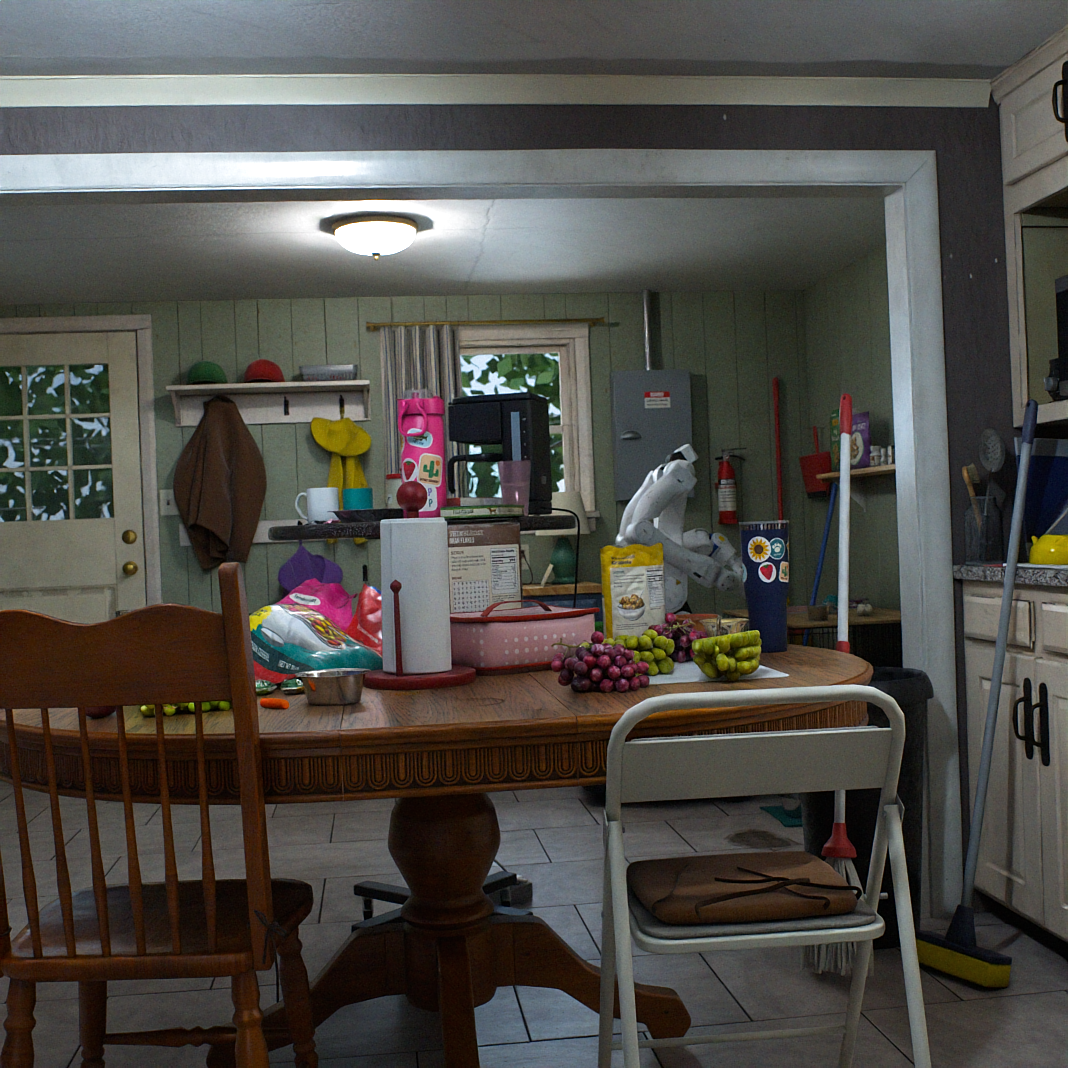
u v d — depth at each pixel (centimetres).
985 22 287.2
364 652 245.4
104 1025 216.1
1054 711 282.4
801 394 621.2
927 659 327.6
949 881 328.2
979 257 330.3
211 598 587.3
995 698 291.6
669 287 601.8
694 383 614.7
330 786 184.7
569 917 343.1
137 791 188.6
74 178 301.5
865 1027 259.9
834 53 304.1
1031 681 291.6
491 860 247.4
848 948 284.3
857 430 529.7
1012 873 304.9
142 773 188.1
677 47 296.9
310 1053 216.2
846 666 236.6
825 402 598.4
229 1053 243.4
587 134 317.6
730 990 284.3
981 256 330.4
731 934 182.4
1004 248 331.1
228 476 578.4
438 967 232.4
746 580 268.4
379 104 311.2
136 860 179.2
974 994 274.8
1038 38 297.9
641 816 459.6
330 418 591.7
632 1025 178.1
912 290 327.0
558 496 578.0
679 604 488.2
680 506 491.2
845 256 544.6
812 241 512.7
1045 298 328.0
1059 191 304.4
